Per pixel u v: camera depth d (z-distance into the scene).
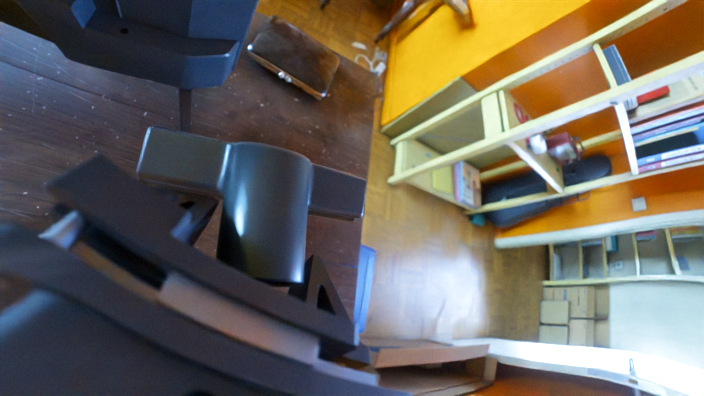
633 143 0.814
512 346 1.404
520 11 0.898
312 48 0.424
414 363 0.865
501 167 1.748
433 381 1.006
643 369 0.722
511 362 1.026
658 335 1.742
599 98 0.655
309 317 0.064
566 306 2.299
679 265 1.615
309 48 0.420
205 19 0.216
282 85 0.414
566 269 2.732
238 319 0.054
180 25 0.213
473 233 1.969
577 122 1.245
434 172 1.608
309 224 0.395
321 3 1.556
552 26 0.777
